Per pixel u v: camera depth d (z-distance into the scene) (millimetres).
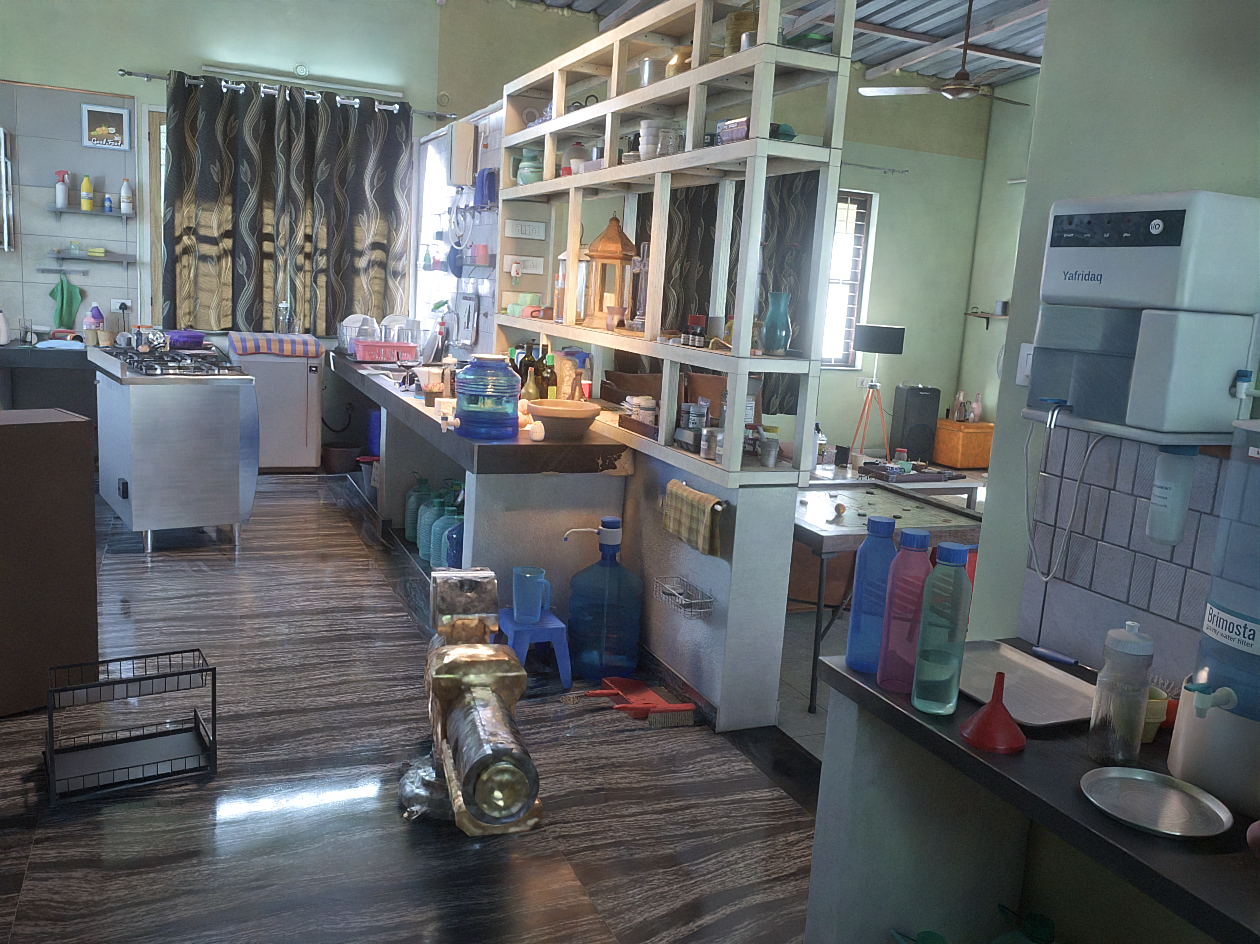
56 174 6410
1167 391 1582
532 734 3233
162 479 4849
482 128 5728
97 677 3280
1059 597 2024
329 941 2177
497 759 2194
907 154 9006
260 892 2329
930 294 9388
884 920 1983
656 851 2611
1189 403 1601
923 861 1996
